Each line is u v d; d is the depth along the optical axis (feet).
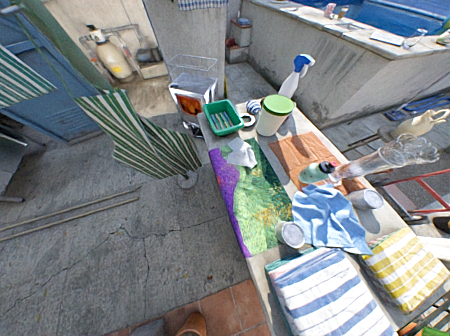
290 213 1.363
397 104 5.665
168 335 2.548
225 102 2.077
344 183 1.514
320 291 0.777
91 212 3.801
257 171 1.629
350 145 4.785
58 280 3.037
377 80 3.349
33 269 3.152
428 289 0.920
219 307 2.755
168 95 6.953
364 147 4.829
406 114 5.719
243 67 8.352
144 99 6.844
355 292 0.760
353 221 1.206
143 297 2.867
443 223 3.194
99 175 4.547
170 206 3.921
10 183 4.494
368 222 1.291
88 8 5.731
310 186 1.441
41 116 4.094
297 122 2.064
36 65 3.176
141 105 6.579
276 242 1.233
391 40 2.992
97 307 2.782
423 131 2.838
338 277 0.806
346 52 3.531
